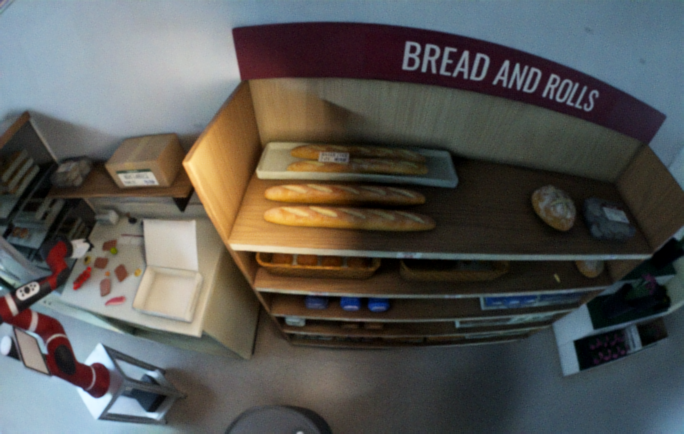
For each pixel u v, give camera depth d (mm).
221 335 1258
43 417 1101
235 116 744
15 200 795
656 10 386
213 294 1192
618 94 672
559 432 1402
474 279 1022
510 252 776
